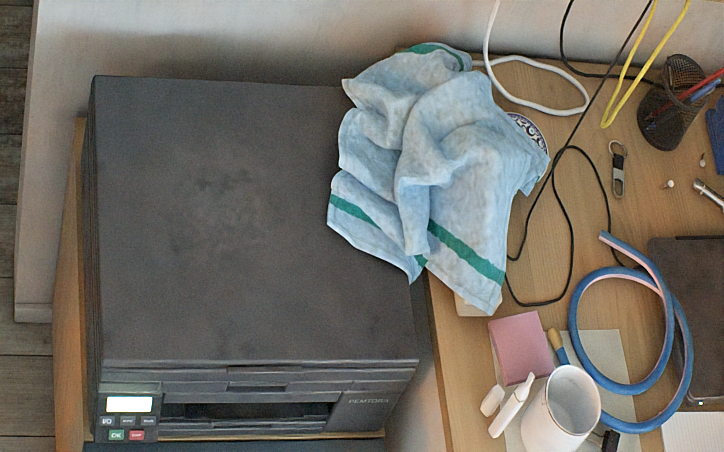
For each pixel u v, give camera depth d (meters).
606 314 1.830
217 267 1.668
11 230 2.433
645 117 1.975
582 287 1.821
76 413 1.827
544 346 1.763
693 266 1.883
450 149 1.759
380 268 1.739
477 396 1.714
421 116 1.769
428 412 1.774
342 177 1.755
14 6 2.642
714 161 2.014
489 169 1.715
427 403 1.778
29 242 2.182
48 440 2.287
